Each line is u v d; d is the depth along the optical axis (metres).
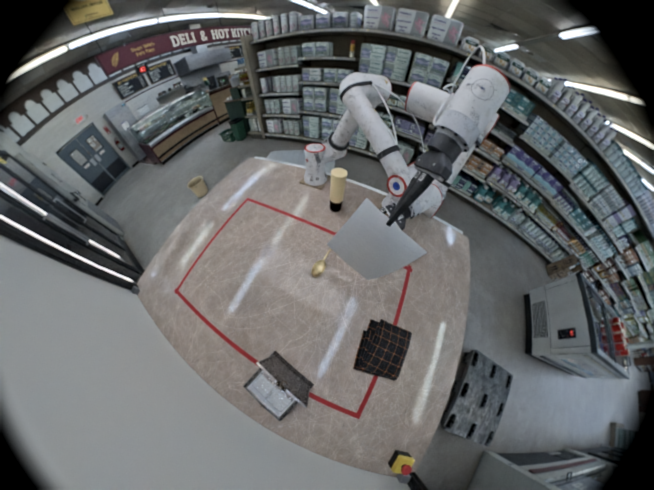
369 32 0.829
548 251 1.419
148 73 1.837
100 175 2.286
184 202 2.028
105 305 0.331
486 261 1.561
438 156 0.198
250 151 2.580
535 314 1.037
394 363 0.482
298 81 1.676
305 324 0.579
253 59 1.413
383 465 0.327
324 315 0.594
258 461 0.247
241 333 0.558
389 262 0.432
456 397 0.854
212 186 2.145
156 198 2.170
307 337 0.559
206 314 0.583
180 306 0.592
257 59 1.460
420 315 0.583
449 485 0.520
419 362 0.502
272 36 1.055
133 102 2.059
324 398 0.462
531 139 0.781
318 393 0.470
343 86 0.353
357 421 0.420
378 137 0.403
